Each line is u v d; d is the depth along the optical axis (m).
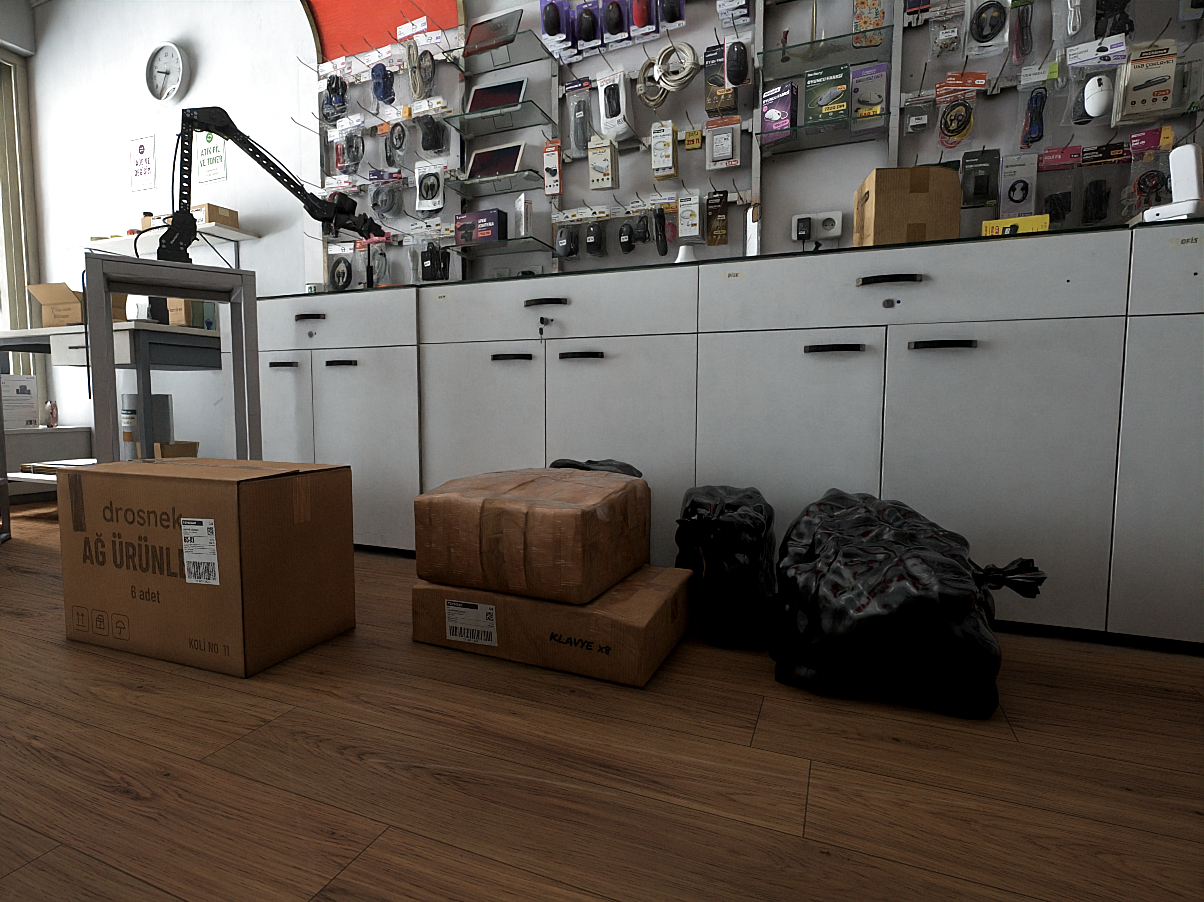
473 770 0.961
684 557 1.648
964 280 1.513
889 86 1.924
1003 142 1.821
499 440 2.056
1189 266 1.348
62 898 0.712
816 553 1.312
